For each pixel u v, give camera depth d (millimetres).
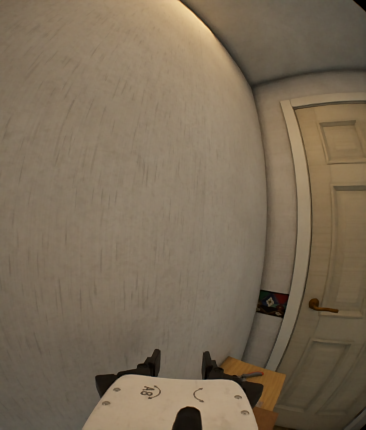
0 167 81
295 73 519
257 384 77
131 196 178
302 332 472
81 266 137
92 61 124
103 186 154
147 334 191
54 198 119
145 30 172
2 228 85
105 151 153
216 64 379
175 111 230
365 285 310
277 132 664
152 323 198
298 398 316
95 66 129
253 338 636
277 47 402
